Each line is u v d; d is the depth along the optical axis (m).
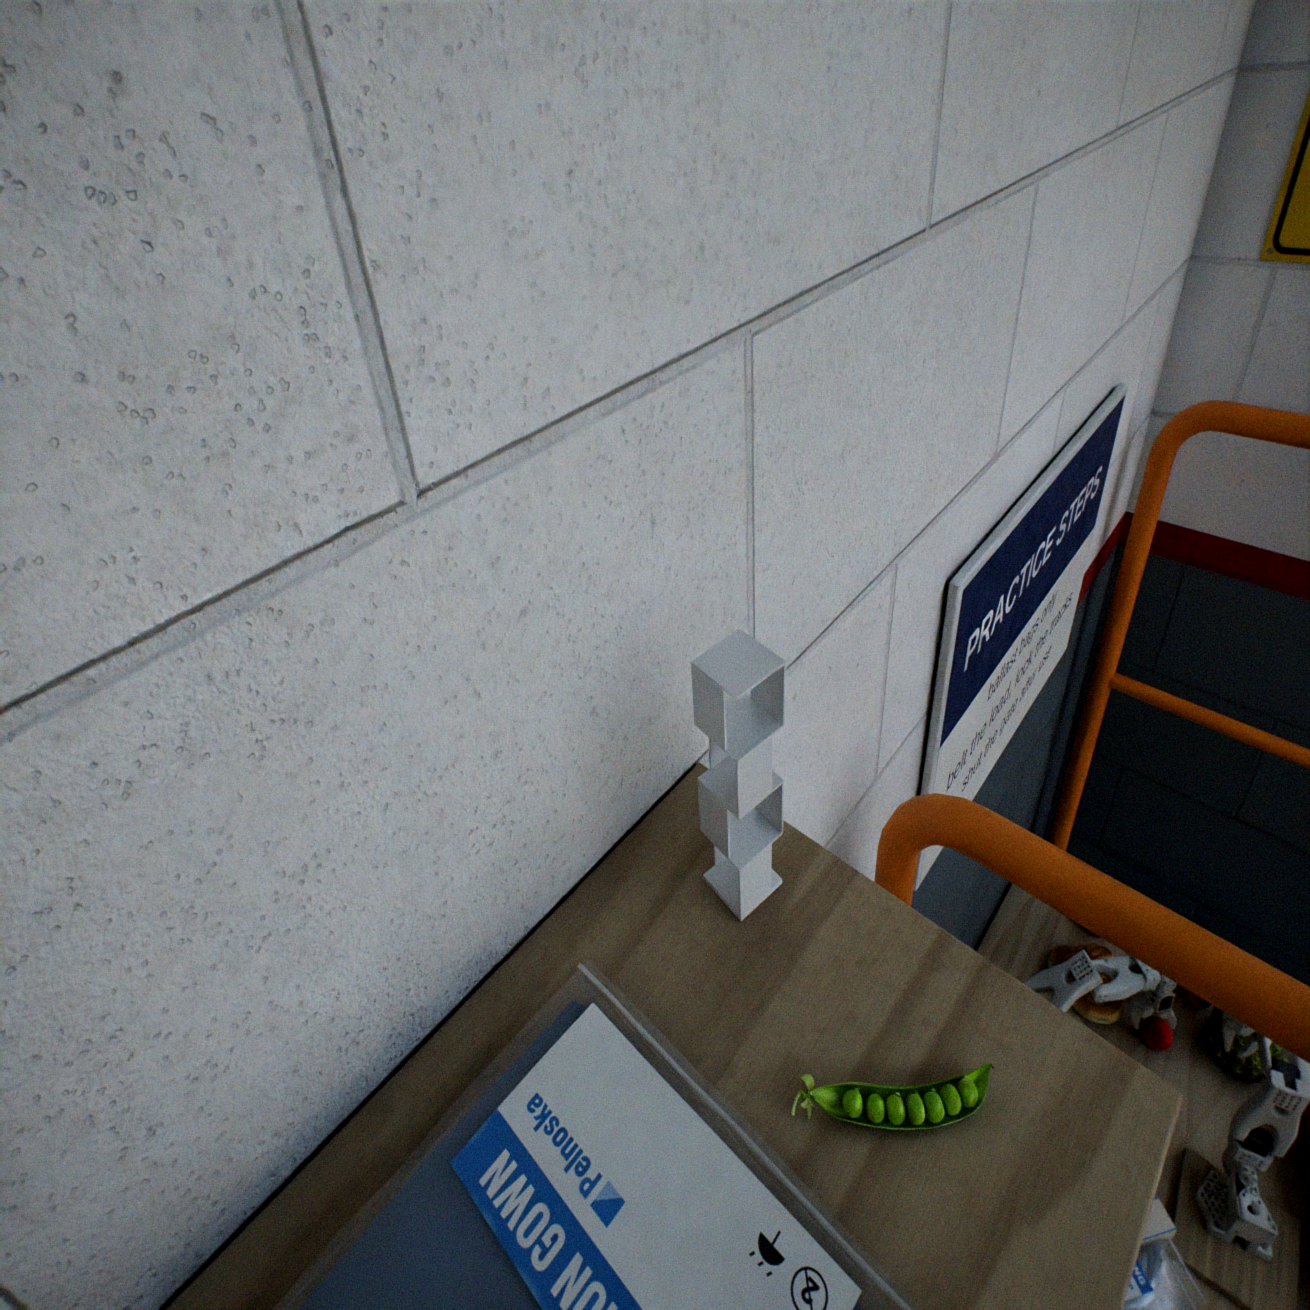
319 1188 0.333
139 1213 0.287
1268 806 1.521
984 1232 0.297
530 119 0.281
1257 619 1.408
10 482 0.198
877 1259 0.294
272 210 0.226
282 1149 0.331
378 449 0.273
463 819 0.358
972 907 1.458
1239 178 1.191
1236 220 1.213
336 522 0.269
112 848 0.243
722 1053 0.359
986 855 0.626
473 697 0.341
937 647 0.832
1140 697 1.447
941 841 0.659
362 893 0.324
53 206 0.189
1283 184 1.155
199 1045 0.286
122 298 0.205
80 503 0.211
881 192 0.480
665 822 0.468
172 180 0.206
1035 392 0.839
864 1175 0.315
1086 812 1.826
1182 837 1.676
